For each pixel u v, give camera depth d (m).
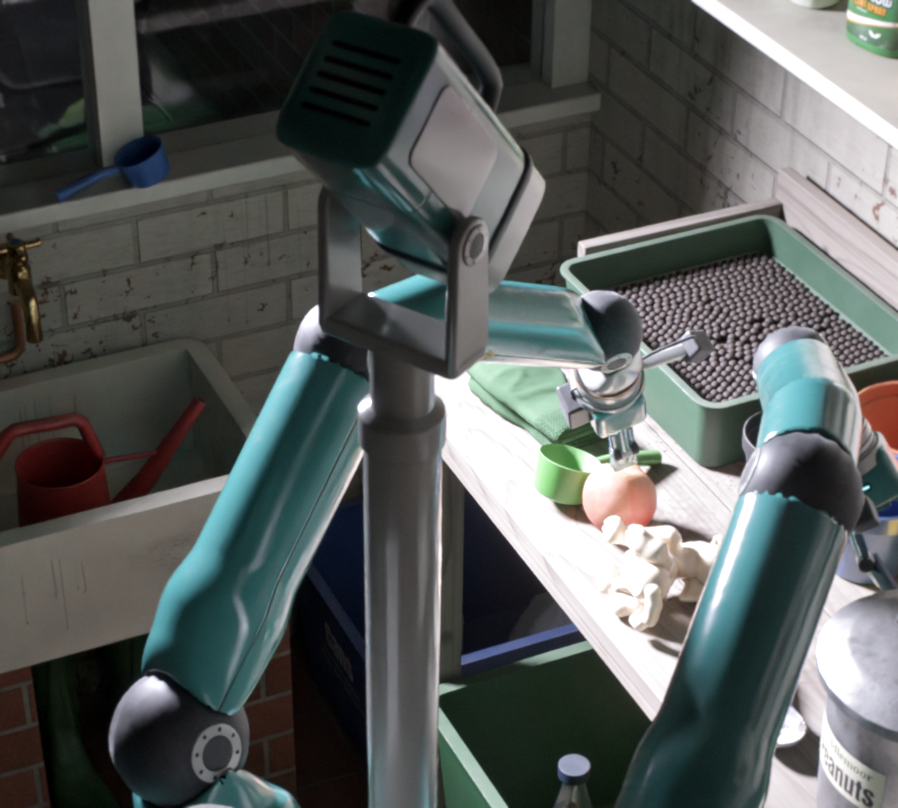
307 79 1.210
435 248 1.283
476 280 1.287
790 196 2.643
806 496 1.567
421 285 1.740
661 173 3.020
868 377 2.386
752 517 1.571
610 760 2.969
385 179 1.196
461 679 2.800
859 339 2.493
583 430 2.373
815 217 2.601
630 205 3.133
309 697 3.395
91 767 3.176
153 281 3.028
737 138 2.801
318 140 1.197
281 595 1.657
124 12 2.798
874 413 2.361
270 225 3.056
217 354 3.142
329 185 1.251
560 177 3.220
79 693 3.392
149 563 2.792
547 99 3.111
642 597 2.117
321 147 1.196
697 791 1.487
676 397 2.367
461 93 1.224
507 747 2.875
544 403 2.404
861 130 2.529
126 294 3.021
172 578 1.664
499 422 2.451
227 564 1.642
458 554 2.694
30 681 2.859
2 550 2.684
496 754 2.873
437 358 1.308
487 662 3.055
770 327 2.513
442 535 2.665
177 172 2.934
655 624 2.158
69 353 3.036
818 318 2.526
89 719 3.356
